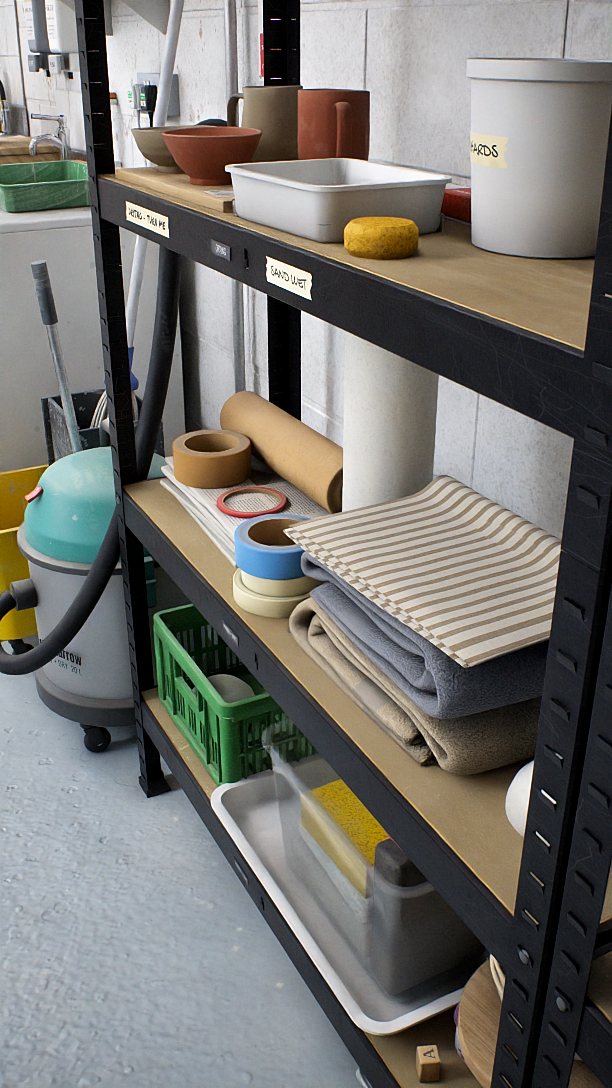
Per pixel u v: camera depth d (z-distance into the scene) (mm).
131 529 1527
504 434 1421
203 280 2286
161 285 1551
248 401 1522
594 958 757
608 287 555
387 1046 1112
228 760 1432
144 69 2347
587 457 599
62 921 1527
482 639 887
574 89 770
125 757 1880
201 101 2099
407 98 1458
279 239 917
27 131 3377
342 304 824
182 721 1607
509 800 895
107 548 1606
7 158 3030
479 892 821
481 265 814
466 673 890
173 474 1487
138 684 1679
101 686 1811
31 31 2793
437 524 1098
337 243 898
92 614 1746
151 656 1714
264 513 1336
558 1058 761
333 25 1591
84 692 1824
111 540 1603
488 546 1052
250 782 1453
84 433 1994
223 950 1480
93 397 2217
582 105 775
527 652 921
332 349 1818
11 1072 1298
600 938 781
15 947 1482
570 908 708
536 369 626
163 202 1134
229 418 1531
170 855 1654
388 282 759
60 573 1727
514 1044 816
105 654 1780
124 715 1820
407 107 1463
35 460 2310
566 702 665
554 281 762
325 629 1097
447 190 1014
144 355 2333
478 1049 1021
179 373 2391
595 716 642
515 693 906
